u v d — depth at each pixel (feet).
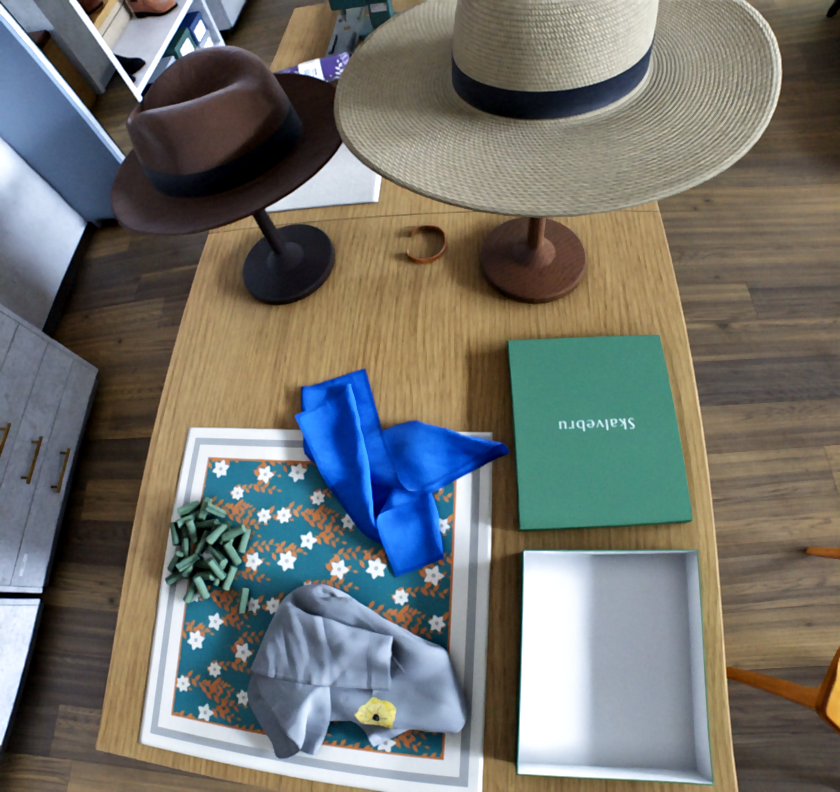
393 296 2.306
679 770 1.424
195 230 1.555
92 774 4.343
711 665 1.543
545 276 2.152
